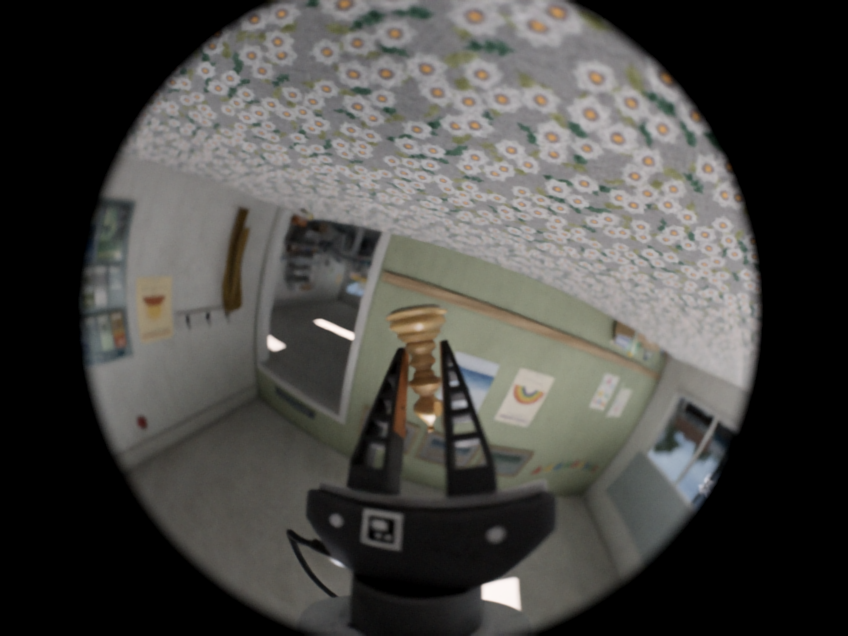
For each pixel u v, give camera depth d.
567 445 1.087
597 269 0.216
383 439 0.078
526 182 0.127
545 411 1.100
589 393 1.029
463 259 1.100
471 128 0.090
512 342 1.100
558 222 0.163
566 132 0.058
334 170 0.200
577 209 0.123
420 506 0.052
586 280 0.289
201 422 0.760
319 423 1.419
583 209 0.118
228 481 0.554
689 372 0.471
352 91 0.068
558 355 1.056
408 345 0.114
